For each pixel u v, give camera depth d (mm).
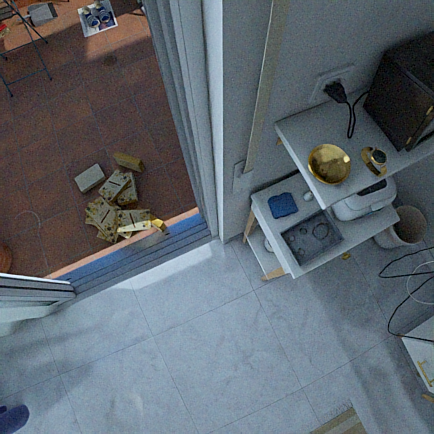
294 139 591
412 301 1612
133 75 2085
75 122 1985
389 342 1552
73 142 1941
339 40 429
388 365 1516
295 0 320
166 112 1985
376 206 837
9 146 1951
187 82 469
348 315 1605
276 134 665
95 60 2142
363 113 608
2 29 2229
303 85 516
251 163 694
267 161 802
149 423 1461
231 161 695
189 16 350
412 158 577
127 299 1654
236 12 306
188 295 1657
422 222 1492
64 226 1779
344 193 558
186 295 1657
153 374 1537
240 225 1458
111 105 2015
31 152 1930
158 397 1501
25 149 1939
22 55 2195
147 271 1697
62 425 1455
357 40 447
